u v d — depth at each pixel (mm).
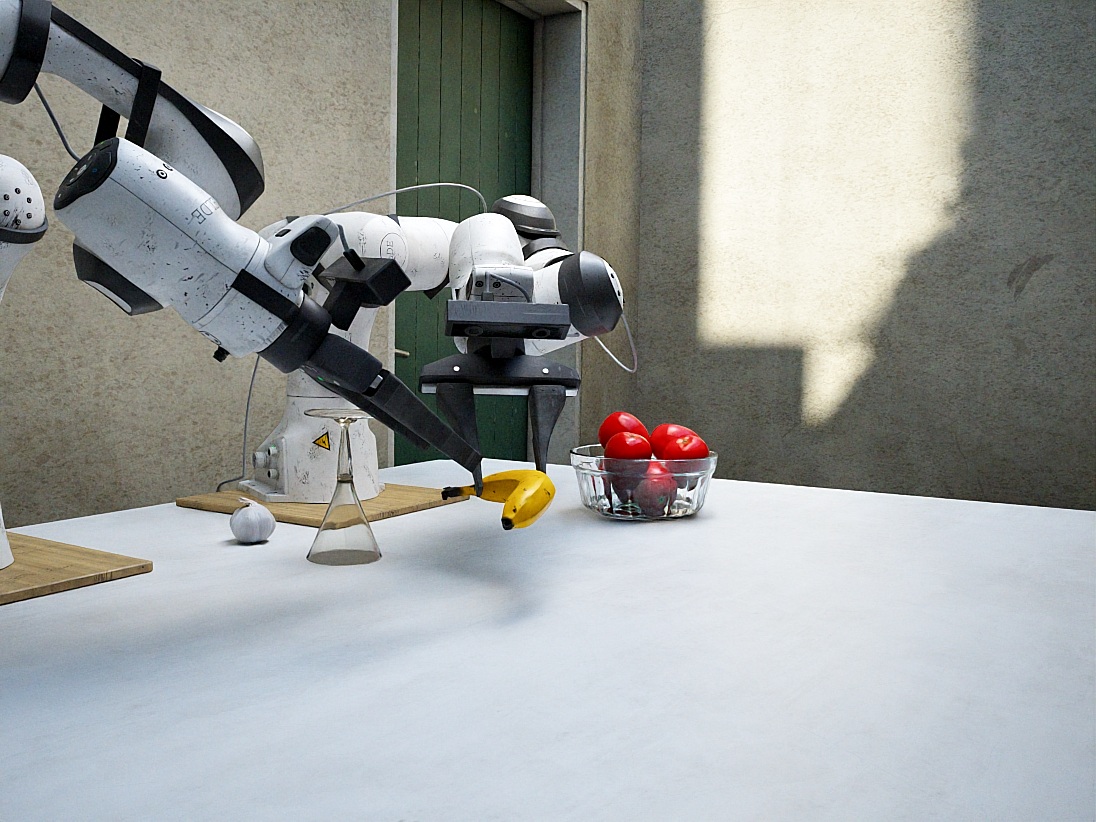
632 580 991
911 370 2928
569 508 1402
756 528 1273
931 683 697
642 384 3360
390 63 2183
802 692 678
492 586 959
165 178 723
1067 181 2692
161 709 626
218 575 980
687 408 3285
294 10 1924
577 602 905
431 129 2594
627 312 3282
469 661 736
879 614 875
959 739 597
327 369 778
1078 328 2700
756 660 746
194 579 961
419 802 509
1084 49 2649
